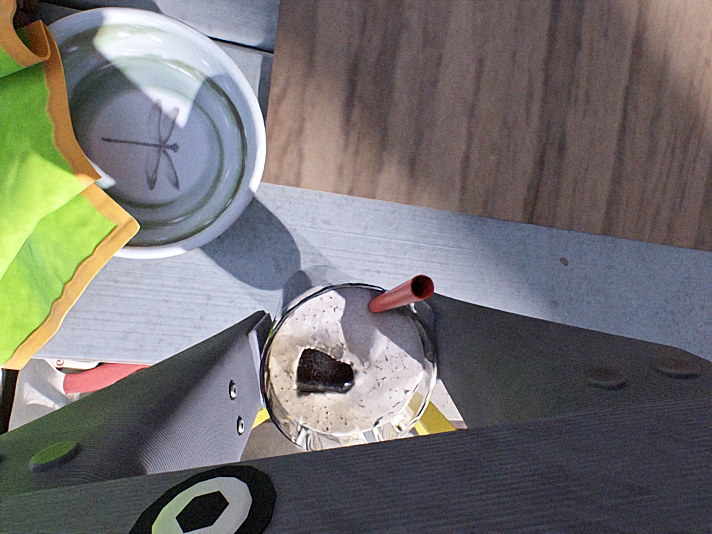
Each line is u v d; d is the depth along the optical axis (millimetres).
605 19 202
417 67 184
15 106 129
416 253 193
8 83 132
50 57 132
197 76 157
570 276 212
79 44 143
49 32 132
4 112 129
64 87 130
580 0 199
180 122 159
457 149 191
